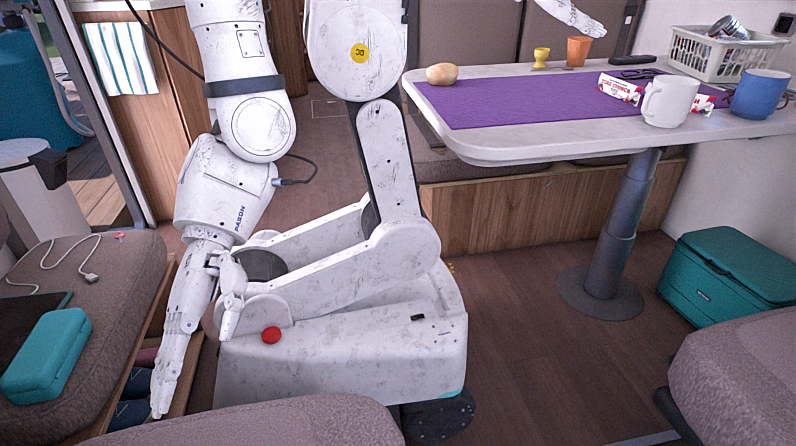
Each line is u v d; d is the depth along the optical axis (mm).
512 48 1786
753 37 1168
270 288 865
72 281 907
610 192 1687
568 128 856
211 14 433
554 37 1797
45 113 2469
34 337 701
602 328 1379
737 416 604
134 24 1468
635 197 1258
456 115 921
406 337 864
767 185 1389
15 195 1538
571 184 1624
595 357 1281
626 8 1781
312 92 3667
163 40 1561
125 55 1516
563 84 1125
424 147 1508
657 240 1791
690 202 1694
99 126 1614
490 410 1136
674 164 1674
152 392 425
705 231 1388
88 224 1836
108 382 761
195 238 458
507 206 1620
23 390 638
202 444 568
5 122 2387
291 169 2386
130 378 1093
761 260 1256
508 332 1367
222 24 438
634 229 1329
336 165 2428
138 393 1084
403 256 894
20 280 910
